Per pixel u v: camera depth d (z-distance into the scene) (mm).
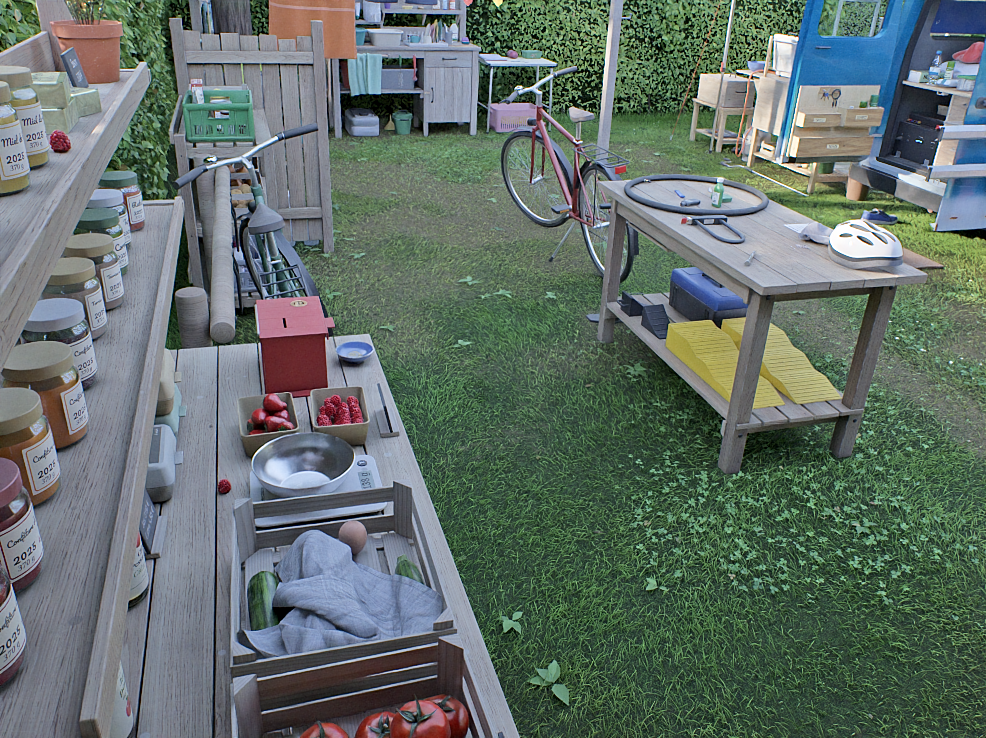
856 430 3127
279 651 1032
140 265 1373
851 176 6141
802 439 3283
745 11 9580
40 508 782
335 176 6720
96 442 888
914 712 2096
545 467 3035
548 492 2862
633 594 2446
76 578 699
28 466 759
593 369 3771
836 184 7159
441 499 2817
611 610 2383
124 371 1035
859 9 10112
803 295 2831
